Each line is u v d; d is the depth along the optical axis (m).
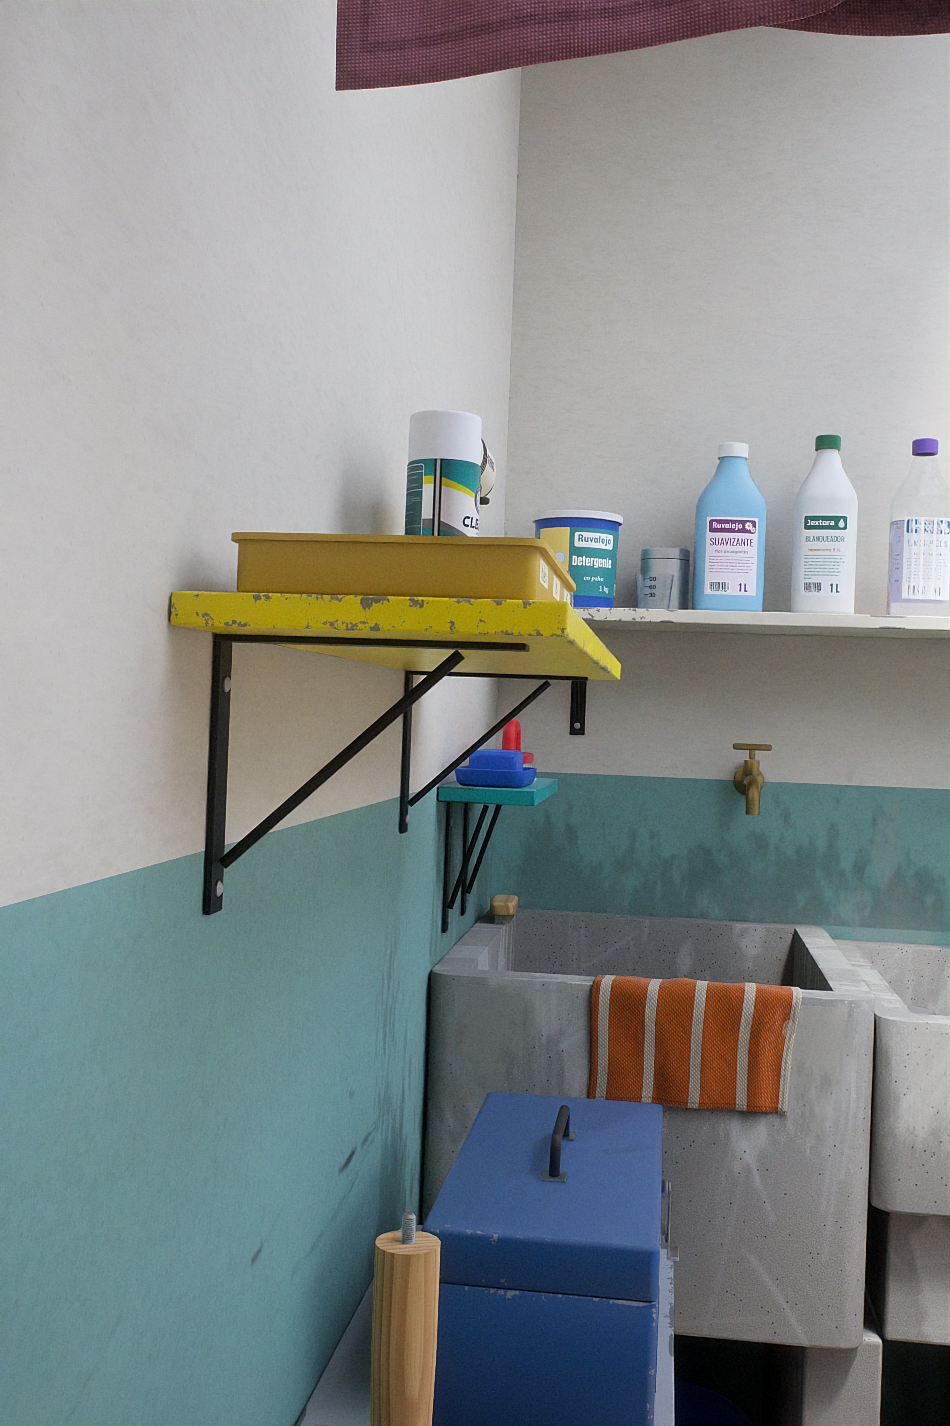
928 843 2.165
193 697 0.817
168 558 0.768
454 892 1.774
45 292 0.609
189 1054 0.833
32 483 0.603
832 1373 1.632
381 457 1.308
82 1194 0.684
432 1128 1.663
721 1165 1.612
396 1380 0.771
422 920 1.625
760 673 2.201
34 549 0.607
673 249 2.226
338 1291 1.256
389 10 0.554
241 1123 0.942
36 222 0.598
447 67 0.547
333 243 1.101
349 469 1.183
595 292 2.242
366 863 1.308
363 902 1.301
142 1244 0.767
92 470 0.664
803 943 2.010
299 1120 1.096
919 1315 1.620
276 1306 1.048
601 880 2.231
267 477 0.947
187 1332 0.848
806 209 2.199
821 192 2.197
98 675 0.680
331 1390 1.170
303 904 1.084
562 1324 1.101
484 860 2.166
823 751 2.187
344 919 1.226
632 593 2.229
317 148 1.044
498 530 2.188
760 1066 1.599
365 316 1.221
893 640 2.175
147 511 0.735
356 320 1.188
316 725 1.104
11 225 0.576
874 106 2.187
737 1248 1.609
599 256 2.242
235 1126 0.929
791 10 0.524
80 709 0.661
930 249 2.174
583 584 2.076
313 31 1.021
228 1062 0.909
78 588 0.653
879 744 2.176
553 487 2.248
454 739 1.818
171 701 0.781
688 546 2.218
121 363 0.694
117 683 0.704
